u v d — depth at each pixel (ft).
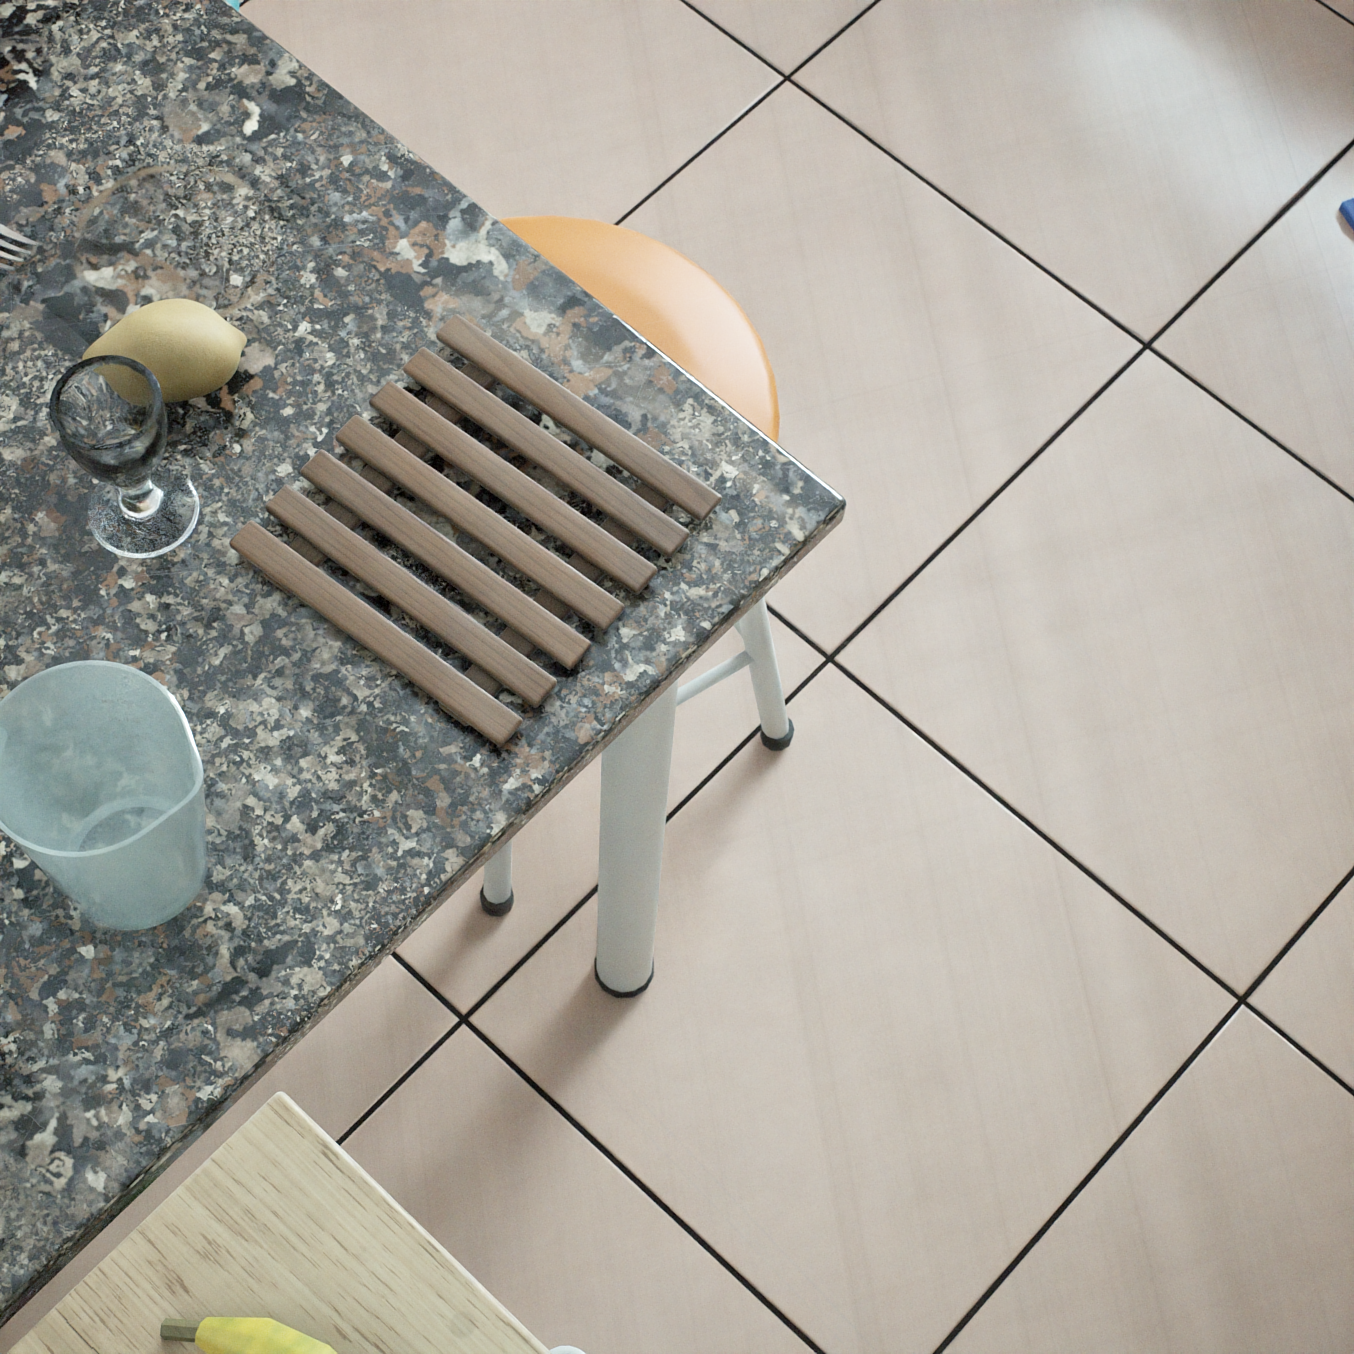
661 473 3.746
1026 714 6.369
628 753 4.546
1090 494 6.665
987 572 6.550
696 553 3.731
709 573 3.716
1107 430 6.756
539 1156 5.823
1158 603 6.524
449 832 3.519
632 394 3.852
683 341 5.031
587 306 3.922
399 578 3.653
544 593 3.671
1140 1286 5.728
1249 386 6.832
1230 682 6.427
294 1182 3.095
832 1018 5.993
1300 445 6.752
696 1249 5.737
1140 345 6.883
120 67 4.106
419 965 6.024
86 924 3.443
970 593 6.520
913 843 6.202
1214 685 6.422
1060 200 7.094
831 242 7.006
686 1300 5.684
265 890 3.473
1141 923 6.126
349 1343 3.010
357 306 3.910
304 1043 5.929
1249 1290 5.731
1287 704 6.403
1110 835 6.226
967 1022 5.999
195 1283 3.037
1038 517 6.629
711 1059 5.939
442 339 3.845
